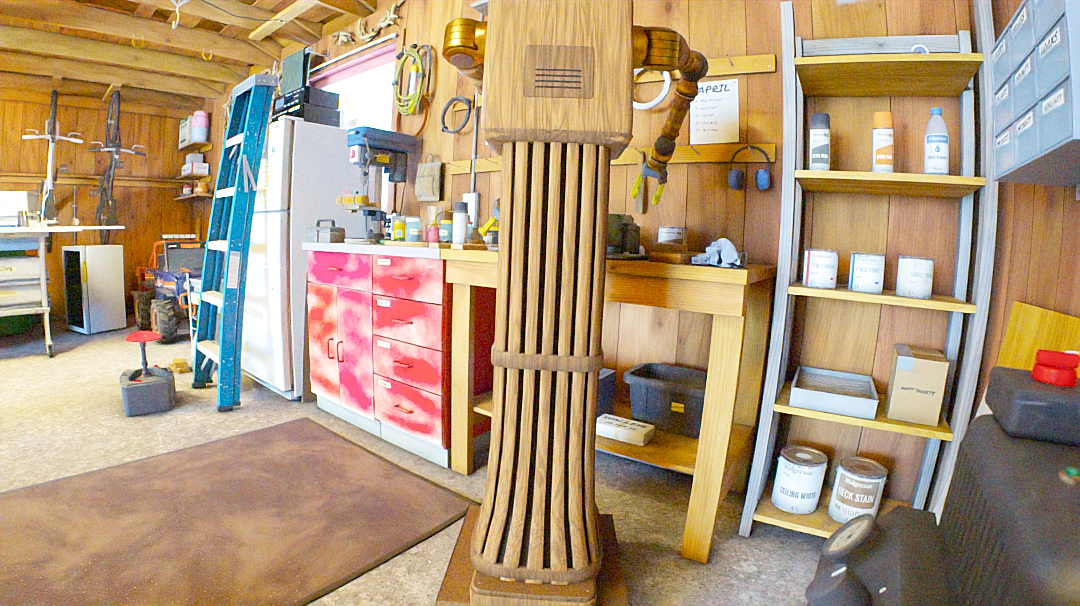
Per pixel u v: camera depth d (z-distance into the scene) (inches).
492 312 84.94
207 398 100.61
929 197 54.47
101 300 152.01
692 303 52.09
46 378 97.95
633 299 56.24
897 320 58.30
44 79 148.45
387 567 51.97
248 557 49.56
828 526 53.90
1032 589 5.52
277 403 102.59
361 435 89.94
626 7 37.81
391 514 63.29
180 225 210.18
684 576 51.84
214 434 82.45
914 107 54.25
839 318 63.20
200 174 192.14
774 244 68.16
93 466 62.82
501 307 42.76
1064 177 22.94
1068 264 25.34
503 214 41.94
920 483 54.70
